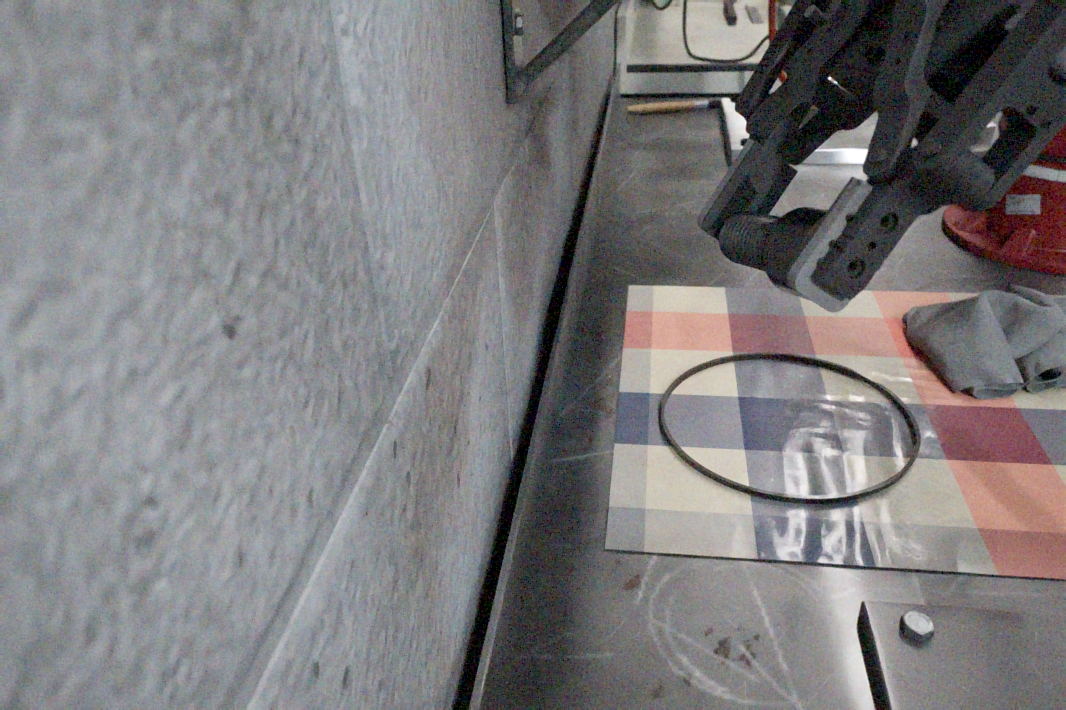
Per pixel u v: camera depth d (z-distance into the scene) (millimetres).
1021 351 673
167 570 157
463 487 412
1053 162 830
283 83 199
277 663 210
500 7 459
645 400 677
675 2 2153
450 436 381
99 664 139
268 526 199
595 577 518
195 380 165
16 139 117
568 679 455
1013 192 869
